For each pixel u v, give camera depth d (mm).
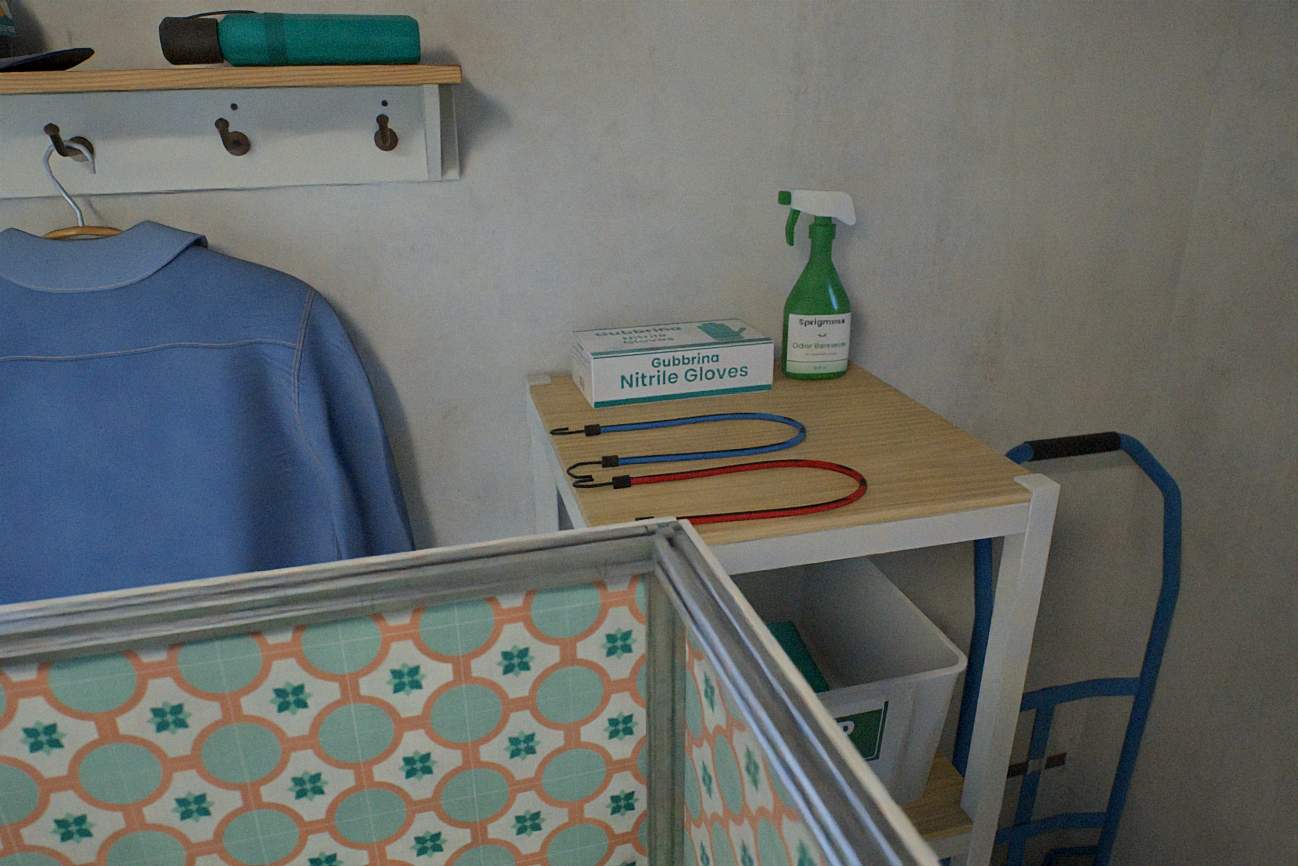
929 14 1175
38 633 408
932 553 1501
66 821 466
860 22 1156
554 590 500
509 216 1131
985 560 1244
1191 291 1411
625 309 1214
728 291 1242
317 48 878
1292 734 1302
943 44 1195
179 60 852
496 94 1076
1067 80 1259
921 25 1178
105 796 467
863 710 915
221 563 1072
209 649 455
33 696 437
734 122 1161
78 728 450
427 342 1161
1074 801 1806
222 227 1050
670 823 567
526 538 487
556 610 505
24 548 1019
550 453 1015
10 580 1017
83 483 1011
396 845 531
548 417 1059
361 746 500
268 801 496
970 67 1216
